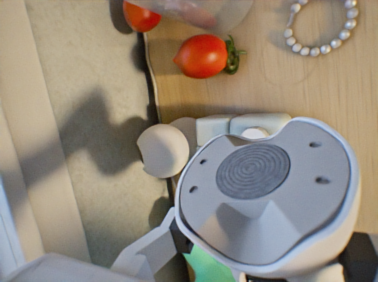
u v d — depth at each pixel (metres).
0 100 0.191
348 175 0.074
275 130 0.229
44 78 0.238
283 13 0.252
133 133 0.357
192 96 0.340
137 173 0.359
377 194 0.240
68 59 0.274
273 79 0.272
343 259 0.092
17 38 0.219
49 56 0.255
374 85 0.223
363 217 0.252
